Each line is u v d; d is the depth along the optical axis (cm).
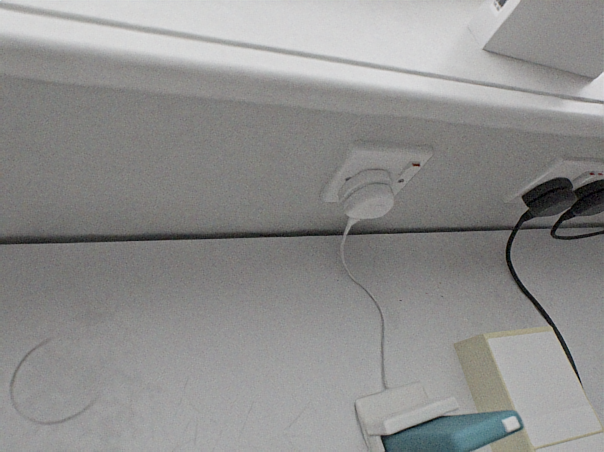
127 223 35.3
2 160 25.4
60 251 33.8
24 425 26.7
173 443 28.8
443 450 24.5
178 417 29.8
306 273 40.4
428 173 37.8
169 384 30.8
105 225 34.9
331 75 21.9
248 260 39.1
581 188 45.6
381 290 42.2
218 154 29.1
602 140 38.6
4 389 27.4
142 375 30.6
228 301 36.1
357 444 32.8
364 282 42.0
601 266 56.7
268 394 32.7
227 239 39.6
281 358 34.7
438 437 25.0
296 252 41.4
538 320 47.0
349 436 32.9
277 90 21.0
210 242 38.8
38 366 28.7
